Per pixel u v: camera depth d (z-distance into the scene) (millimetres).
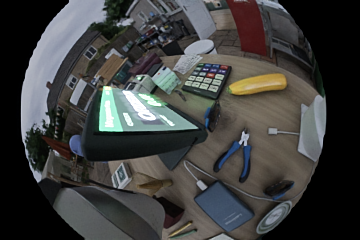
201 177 178
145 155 84
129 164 314
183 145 119
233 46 1292
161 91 406
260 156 126
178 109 296
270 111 146
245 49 1053
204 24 1636
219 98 244
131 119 106
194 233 91
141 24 3113
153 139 88
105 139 60
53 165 1405
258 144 140
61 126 4413
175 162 217
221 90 239
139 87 372
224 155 166
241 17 579
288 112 109
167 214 121
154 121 124
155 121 125
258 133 150
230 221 71
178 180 200
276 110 135
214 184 139
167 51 1751
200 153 208
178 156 221
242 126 179
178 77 388
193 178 186
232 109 210
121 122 90
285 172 64
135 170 285
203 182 159
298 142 64
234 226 56
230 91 207
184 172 204
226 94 237
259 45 771
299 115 79
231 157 165
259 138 144
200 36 1748
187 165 210
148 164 270
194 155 213
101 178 1689
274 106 142
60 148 1343
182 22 2171
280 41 437
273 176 84
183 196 171
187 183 186
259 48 816
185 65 393
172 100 342
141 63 548
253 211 61
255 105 177
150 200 64
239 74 236
